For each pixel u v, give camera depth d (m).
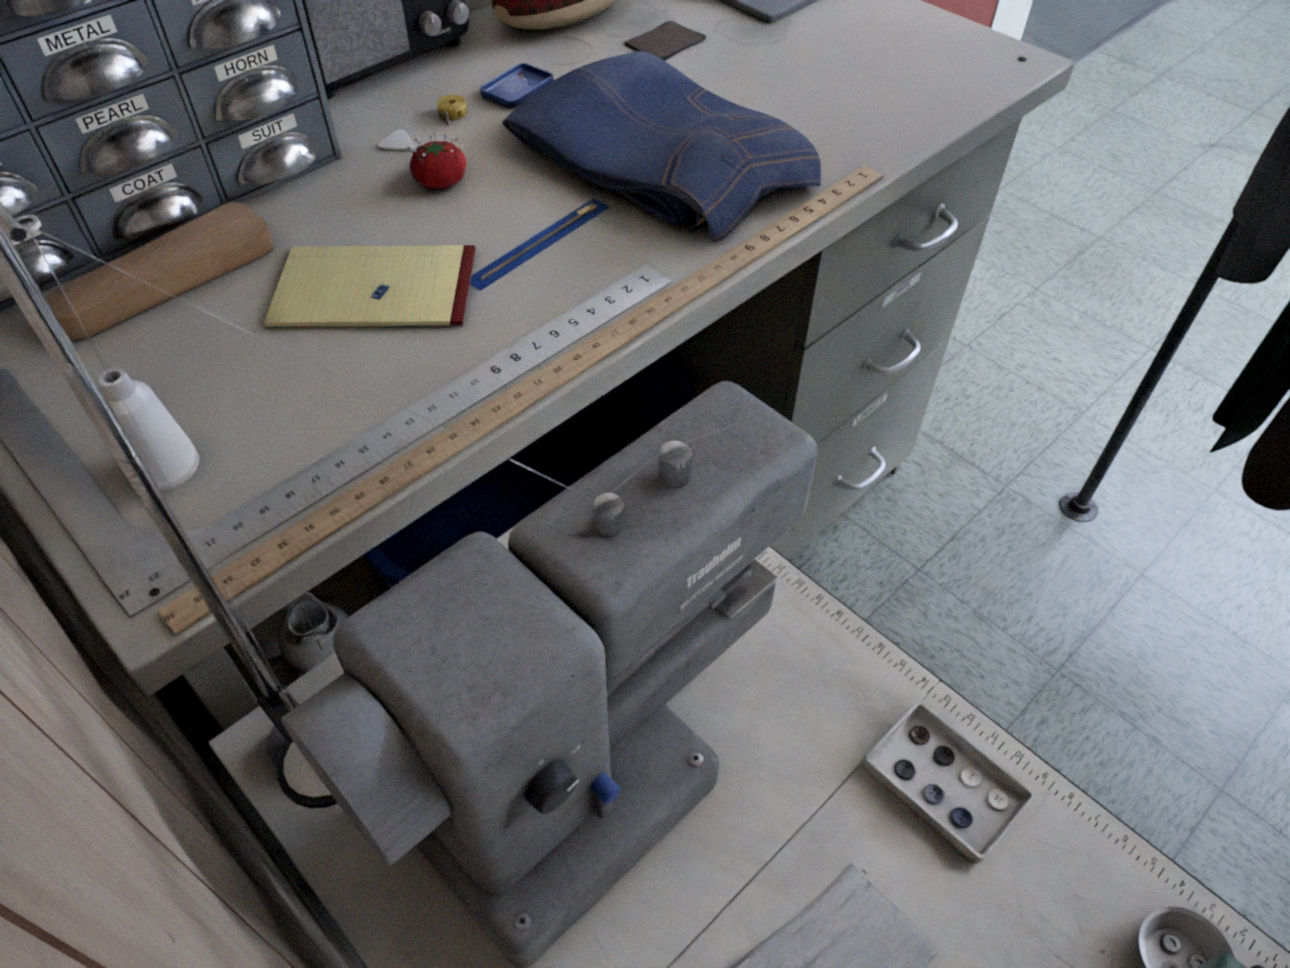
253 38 1.011
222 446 0.894
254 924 0.622
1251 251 1.246
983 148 1.383
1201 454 2.086
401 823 0.552
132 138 0.991
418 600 0.599
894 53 1.365
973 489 2.024
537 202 1.138
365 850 0.799
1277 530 1.956
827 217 1.119
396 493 0.859
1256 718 1.696
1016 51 1.369
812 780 0.837
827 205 1.126
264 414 0.920
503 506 1.736
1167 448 2.097
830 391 1.497
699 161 1.080
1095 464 1.894
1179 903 0.772
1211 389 2.211
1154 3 3.437
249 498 0.855
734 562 0.692
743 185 1.083
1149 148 2.845
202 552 0.816
